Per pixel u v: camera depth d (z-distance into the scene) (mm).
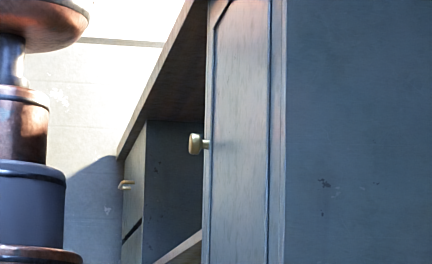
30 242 2308
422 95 1330
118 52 3587
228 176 1644
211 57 1834
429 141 1320
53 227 2368
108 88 3559
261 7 1469
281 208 1288
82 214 3471
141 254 2826
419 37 1343
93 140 3520
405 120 1320
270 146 1366
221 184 1700
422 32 1345
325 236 1279
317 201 1285
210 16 1903
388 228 1292
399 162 1309
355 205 1291
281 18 1346
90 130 3525
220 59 1775
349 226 1285
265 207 1354
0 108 2371
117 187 3504
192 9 1983
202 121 2902
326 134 1302
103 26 3595
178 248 2293
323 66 1317
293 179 1286
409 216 1299
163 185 2867
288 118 1298
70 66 3554
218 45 1802
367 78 1323
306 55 1316
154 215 2849
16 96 2385
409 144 1315
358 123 1310
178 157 2887
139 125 2971
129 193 3256
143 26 3616
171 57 2300
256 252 1413
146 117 2871
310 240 1275
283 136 1298
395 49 1335
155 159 2877
